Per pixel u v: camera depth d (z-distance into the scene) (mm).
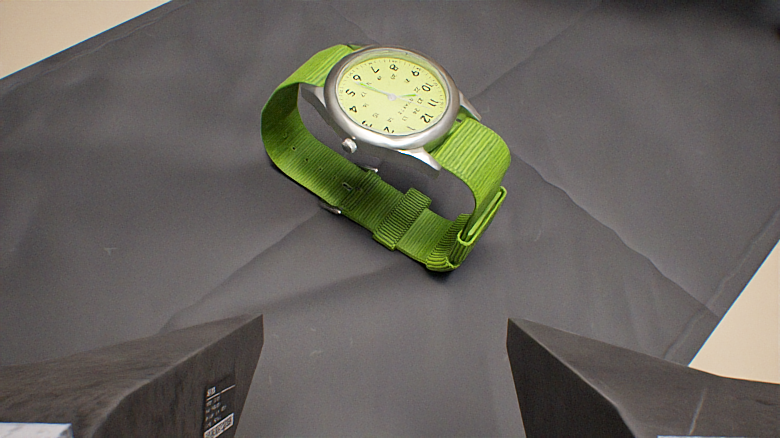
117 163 207
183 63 235
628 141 239
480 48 258
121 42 237
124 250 190
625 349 80
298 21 255
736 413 52
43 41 234
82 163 205
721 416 52
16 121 212
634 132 242
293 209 205
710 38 279
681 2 291
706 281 208
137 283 185
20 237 188
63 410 52
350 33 254
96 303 180
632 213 220
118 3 250
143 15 247
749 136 248
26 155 205
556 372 74
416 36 258
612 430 54
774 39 284
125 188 202
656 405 54
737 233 220
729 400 56
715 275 209
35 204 195
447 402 175
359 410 171
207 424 77
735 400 56
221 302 184
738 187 232
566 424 69
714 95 259
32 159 204
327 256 197
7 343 171
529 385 89
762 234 221
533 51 260
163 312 180
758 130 250
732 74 267
